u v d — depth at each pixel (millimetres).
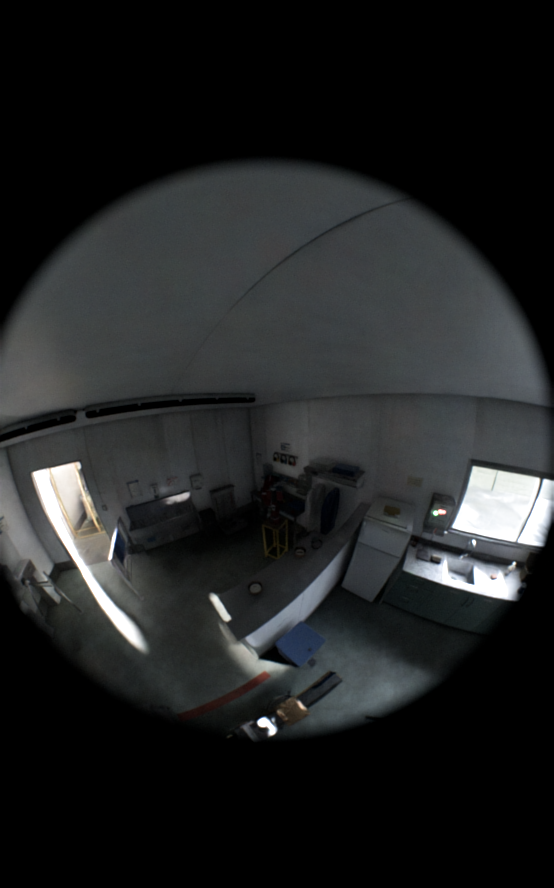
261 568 2320
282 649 726
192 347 414
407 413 1381
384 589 1456
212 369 675
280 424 3087
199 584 1923
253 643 710
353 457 2049
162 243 70
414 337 286
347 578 1636
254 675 636
